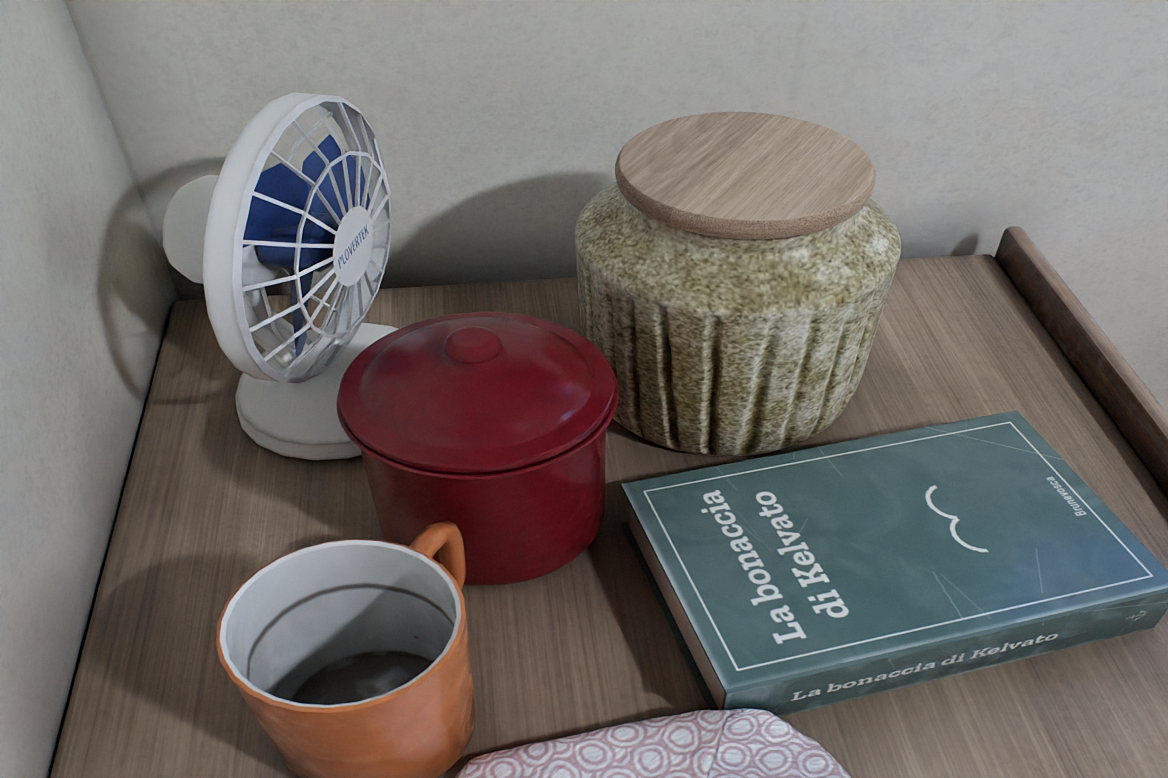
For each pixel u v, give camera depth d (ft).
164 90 1.936
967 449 1.734
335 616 1.463
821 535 1.597
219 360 2.072
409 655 1.549
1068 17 2.007
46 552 1.516
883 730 1.479
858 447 1.737
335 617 1.464
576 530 1.625
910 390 2.008
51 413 1.582
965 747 1.459
